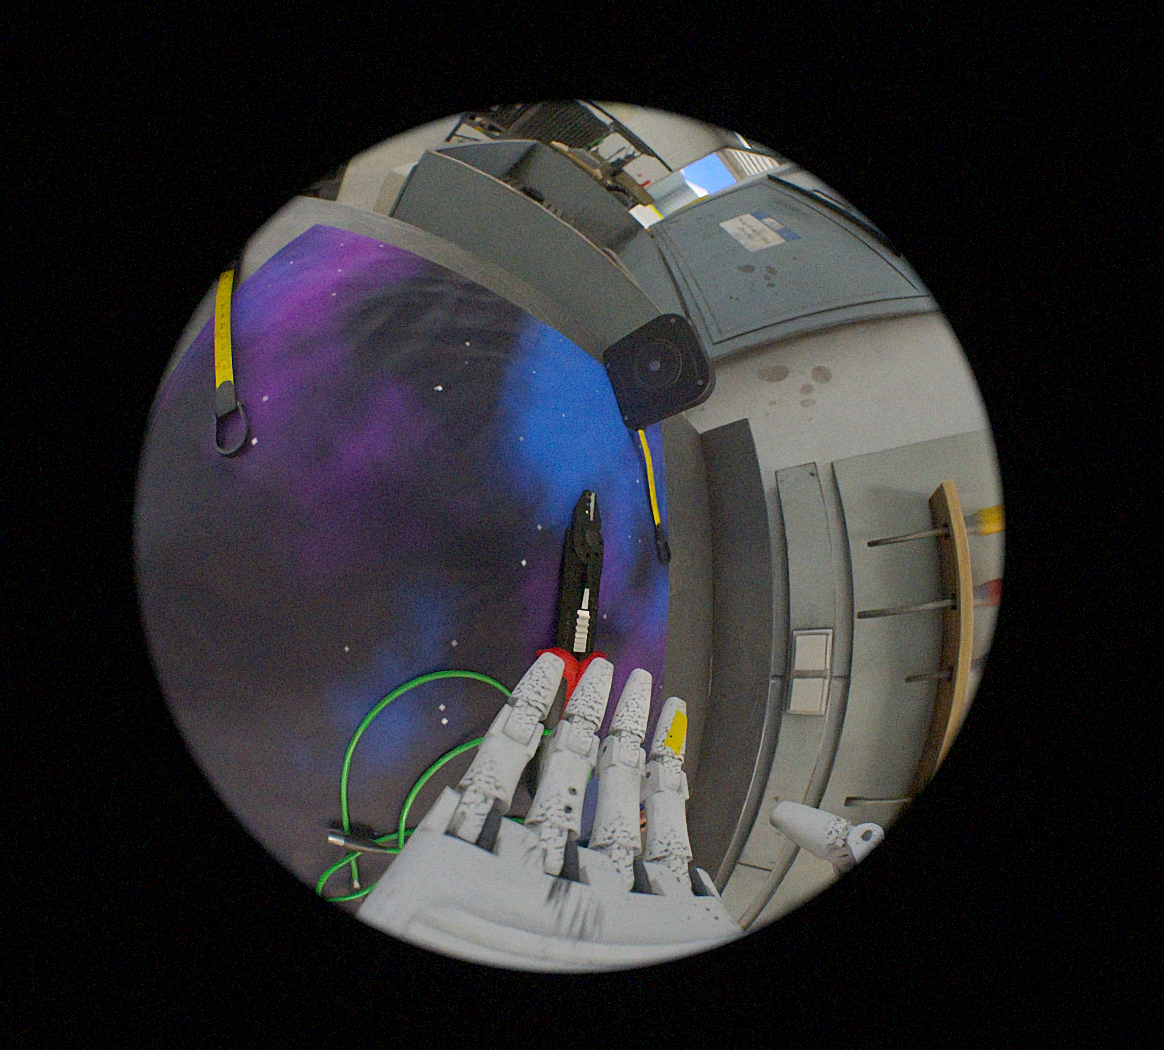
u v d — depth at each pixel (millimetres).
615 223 634
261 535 76
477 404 160
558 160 378
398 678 110
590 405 236
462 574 142
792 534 303
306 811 54
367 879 52
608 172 2491
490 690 140
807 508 291
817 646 239
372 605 109
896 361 187
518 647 157
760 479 345
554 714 146
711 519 397
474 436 157
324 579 95
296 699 74
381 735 96
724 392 451
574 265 277
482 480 157
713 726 314
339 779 74
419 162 97
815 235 221
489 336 171
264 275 54
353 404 109
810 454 321
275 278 61
